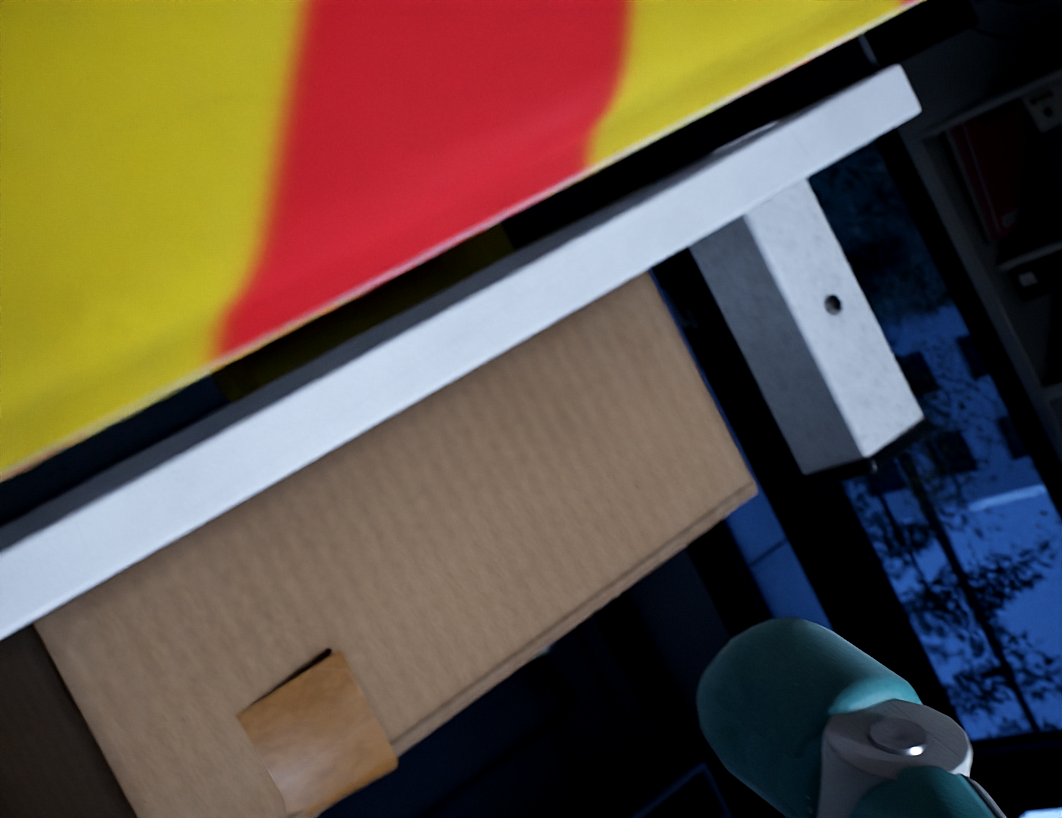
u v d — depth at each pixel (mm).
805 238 853
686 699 7699
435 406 647
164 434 7078
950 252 5978
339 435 589
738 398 6815
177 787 564
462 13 76
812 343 844
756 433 6824
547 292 640
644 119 83
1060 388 5463
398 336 607
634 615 7709
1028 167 5540
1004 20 5525
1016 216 5495
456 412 651
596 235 656
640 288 712
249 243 67
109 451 6954
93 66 65
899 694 243
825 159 719
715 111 820
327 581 608
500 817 7635
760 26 88
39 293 61
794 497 6831
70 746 560
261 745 582
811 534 6840
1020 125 5530
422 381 608
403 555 627
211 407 7198
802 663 246
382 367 601
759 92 800
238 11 69
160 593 575
